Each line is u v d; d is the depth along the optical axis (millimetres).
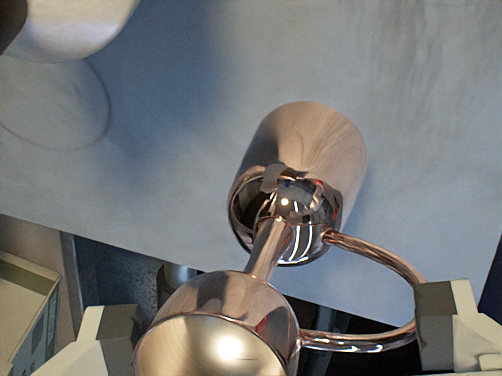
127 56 419
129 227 499
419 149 403
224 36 395
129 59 420
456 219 423
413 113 391
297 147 323
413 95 385
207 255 494
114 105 442
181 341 280
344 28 374
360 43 376
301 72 395
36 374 249
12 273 870
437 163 405
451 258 440
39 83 448
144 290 1455
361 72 385
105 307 272
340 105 400
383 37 371
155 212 484
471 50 362
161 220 487
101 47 247
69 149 473
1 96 462
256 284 259
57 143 472
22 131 474
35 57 251
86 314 270
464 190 410
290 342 252
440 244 436
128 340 260
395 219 435
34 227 843
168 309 251
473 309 252
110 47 419
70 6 229
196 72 413
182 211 477
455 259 440
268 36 388
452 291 261
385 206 431
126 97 436
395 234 441
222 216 470
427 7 356
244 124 424
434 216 426
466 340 249
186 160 452
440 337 256
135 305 272
